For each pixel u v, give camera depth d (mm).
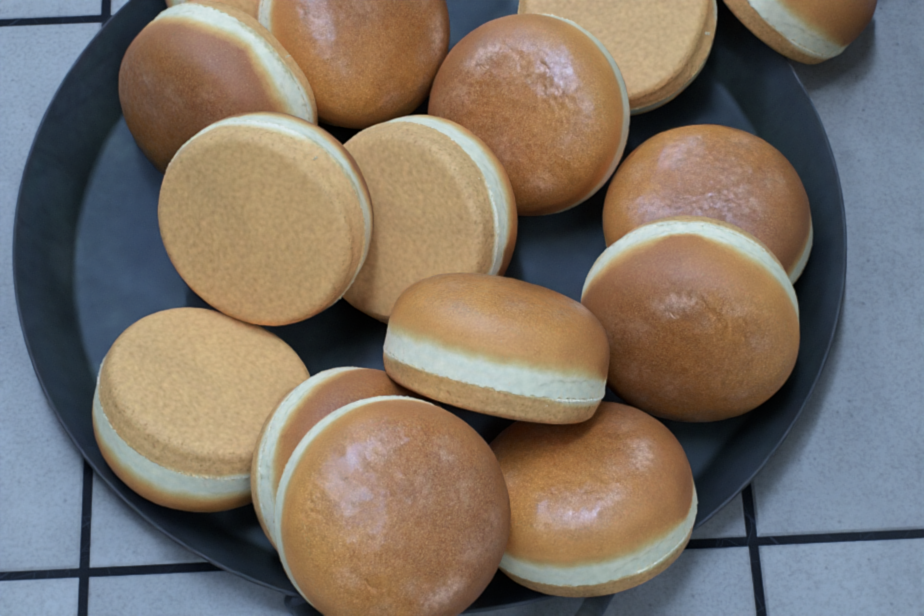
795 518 909
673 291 855
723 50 1006
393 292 914
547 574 834
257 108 909
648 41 961
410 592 786
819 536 906
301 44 932
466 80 932
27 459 924
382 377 855
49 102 1011
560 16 970
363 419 789
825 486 916
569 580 833
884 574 897
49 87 1015
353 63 939
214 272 894
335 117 952
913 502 912
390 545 778
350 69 939
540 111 916
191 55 907
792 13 951
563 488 831
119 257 968
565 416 831
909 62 1019
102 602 893
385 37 945
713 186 917
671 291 855
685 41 959
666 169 927
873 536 906
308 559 777
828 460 922
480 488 797
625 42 963
